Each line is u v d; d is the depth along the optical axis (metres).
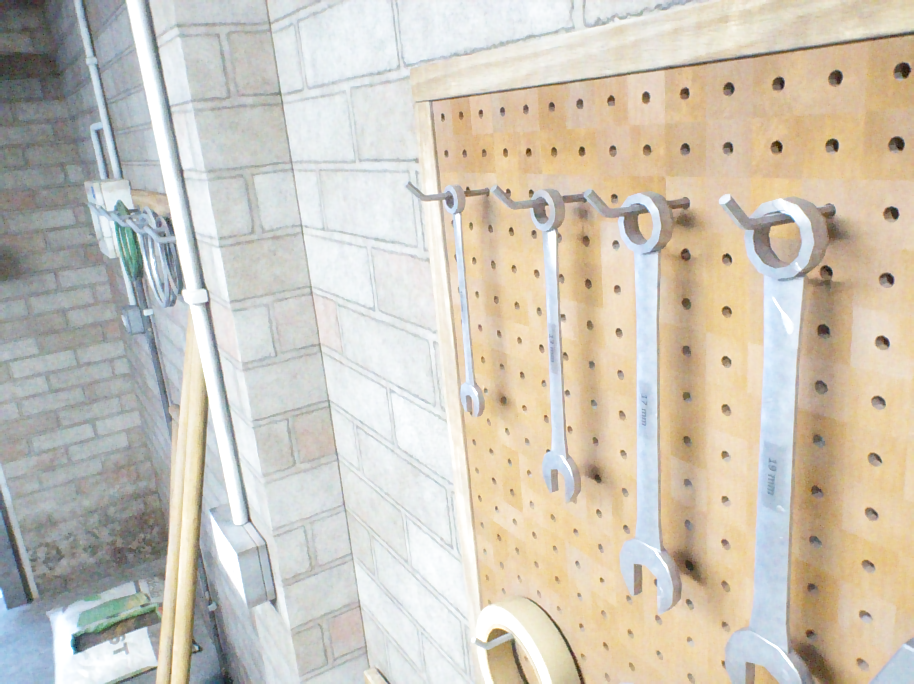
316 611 1.043
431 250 0.595
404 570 0.896
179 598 1.218
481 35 0.526
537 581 0.579
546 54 0.427
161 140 0.918
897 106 0.277
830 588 0.350
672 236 0.383
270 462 0.965
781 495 0.323
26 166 2.758
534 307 0.500
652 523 0.398
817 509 0.346
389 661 1.024
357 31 0.683
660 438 0.424
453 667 0.834
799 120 0.310
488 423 0.590
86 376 2.997
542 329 0.498
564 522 0.528
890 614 0.327
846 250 0.306
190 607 1.224
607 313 0.439
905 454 0.304
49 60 2.731
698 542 0.418
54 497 3.027
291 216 0.916
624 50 0.377
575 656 0.557
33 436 2.944
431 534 0.802
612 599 0.500
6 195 2.744
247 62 0.856
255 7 0.849
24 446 2.935
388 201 0.709
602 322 0.444
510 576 0.615
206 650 2.673
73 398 2.989
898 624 0.325
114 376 3.050
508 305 0.526
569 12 0.447
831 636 0.356
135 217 1.615
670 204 0.363
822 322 0.322
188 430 1.176
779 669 0.342
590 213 0.431
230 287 0.895
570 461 0.456
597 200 0.339
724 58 0.330
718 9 0.326
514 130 0.475
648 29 0.361
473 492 0.637
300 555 1.013
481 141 0.508
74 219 2.868
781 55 0.311
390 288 0.749
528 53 0.440
